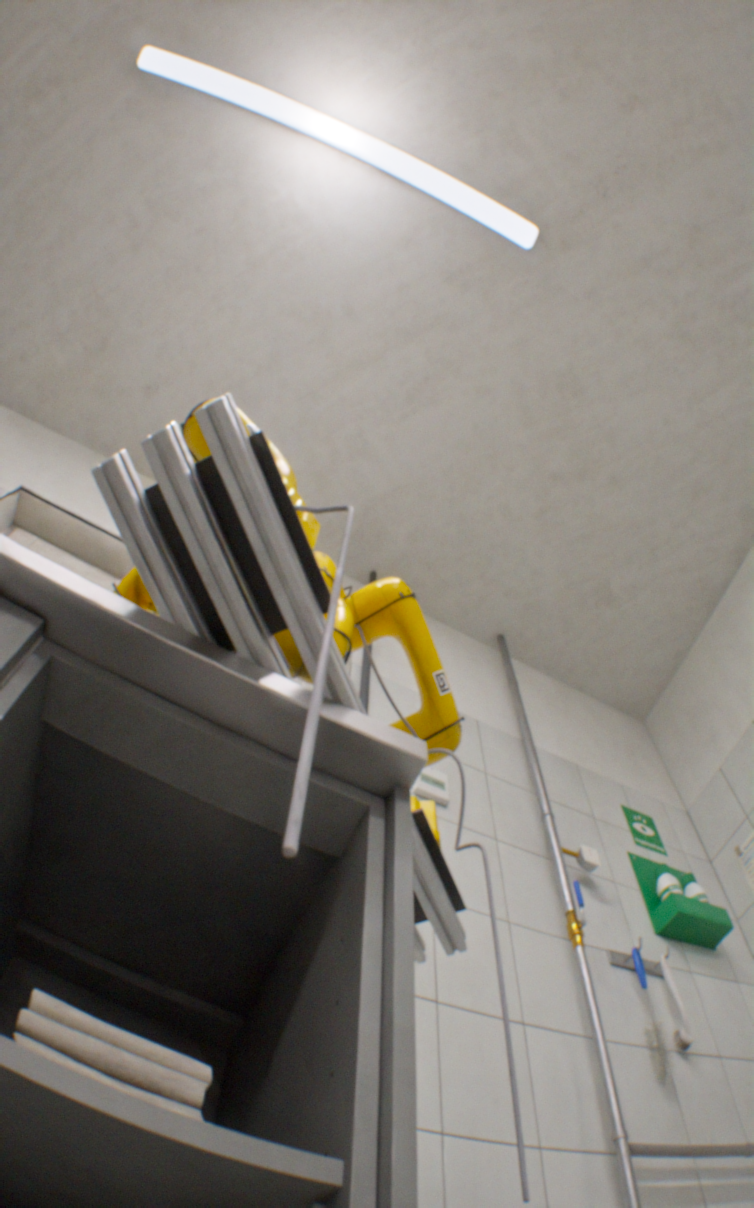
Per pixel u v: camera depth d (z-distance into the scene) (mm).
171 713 612
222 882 721
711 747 2224
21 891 741
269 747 643
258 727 634
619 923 1524
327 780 644
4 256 2019
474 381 2198
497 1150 882
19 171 1900
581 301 2078
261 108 1794
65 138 1864
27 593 584
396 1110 363
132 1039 447
